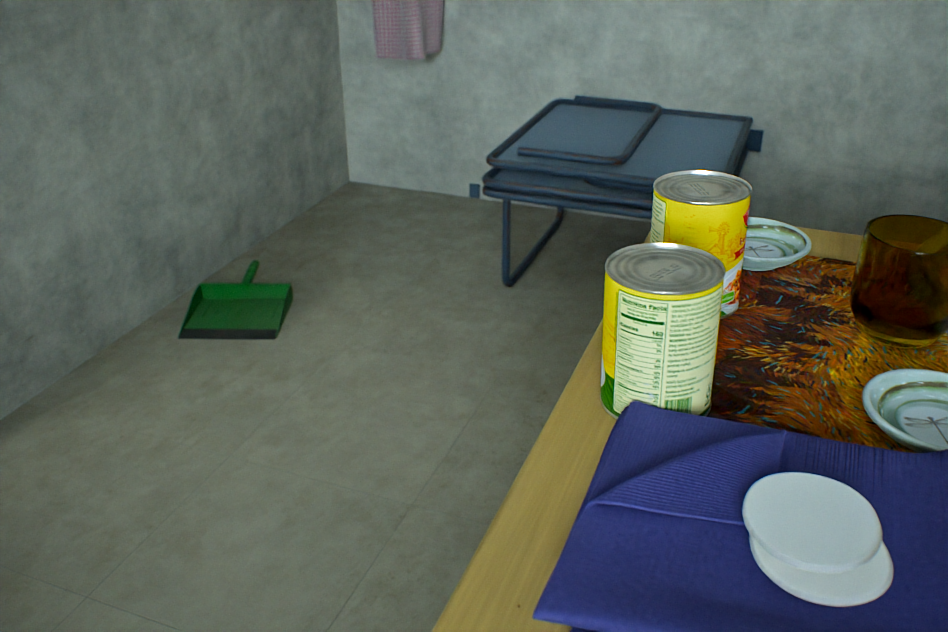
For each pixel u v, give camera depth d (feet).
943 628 1.303
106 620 4.570
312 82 9.243
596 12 8.473
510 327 7.279
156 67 7.030
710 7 8.077
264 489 5.495
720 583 1.422
